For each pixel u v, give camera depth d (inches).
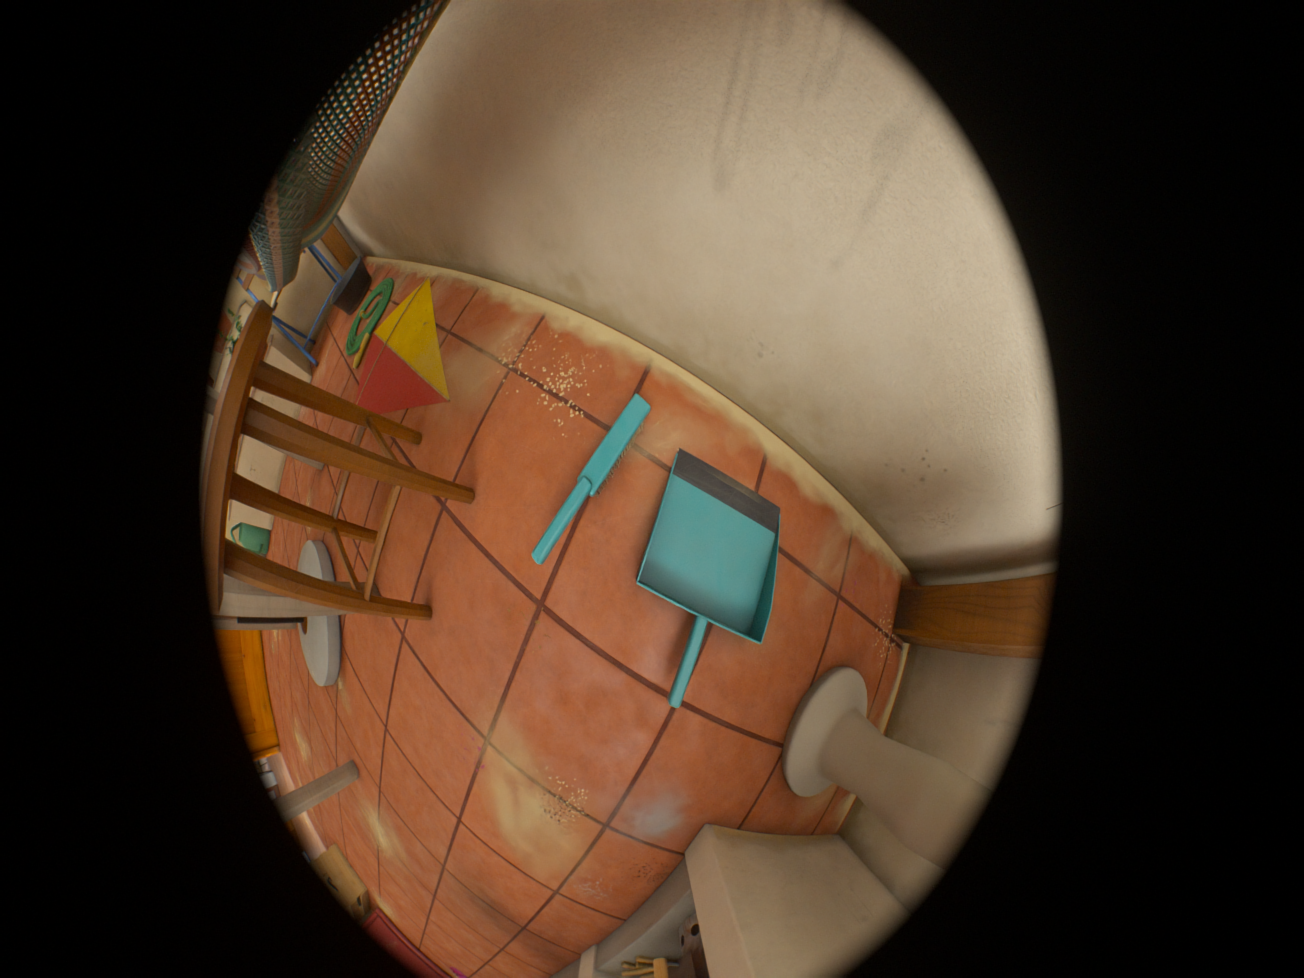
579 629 15.77
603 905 10.09
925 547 12.20
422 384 19.49
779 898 5.28
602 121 6.68
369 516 16.92
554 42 3.29
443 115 5.90
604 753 14.00
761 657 15.24
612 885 10.88
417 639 15.04
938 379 5.44
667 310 15.53
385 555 16.27
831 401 12.28
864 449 12.53
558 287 18.96
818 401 13.07
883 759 6.36
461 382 19.36
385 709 13.22
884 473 12.22
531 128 7.44
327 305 24.70
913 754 4.68
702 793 13.15
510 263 18.61
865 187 3.57
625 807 12.99
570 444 18.13
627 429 15.77
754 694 14.71
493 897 9.12
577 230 13.15
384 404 19.28
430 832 10.45
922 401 6.92
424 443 18.29
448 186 11.69
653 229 11.02
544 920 8.89
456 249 19.27
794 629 15.53
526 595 16.20
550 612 16.03
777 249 8.21
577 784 13.39
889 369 7.77
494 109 6.25
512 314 20.70
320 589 5.81
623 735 14.32
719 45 2.54
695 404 18.76
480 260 19.73
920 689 10.59
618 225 11.73
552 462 17.89
